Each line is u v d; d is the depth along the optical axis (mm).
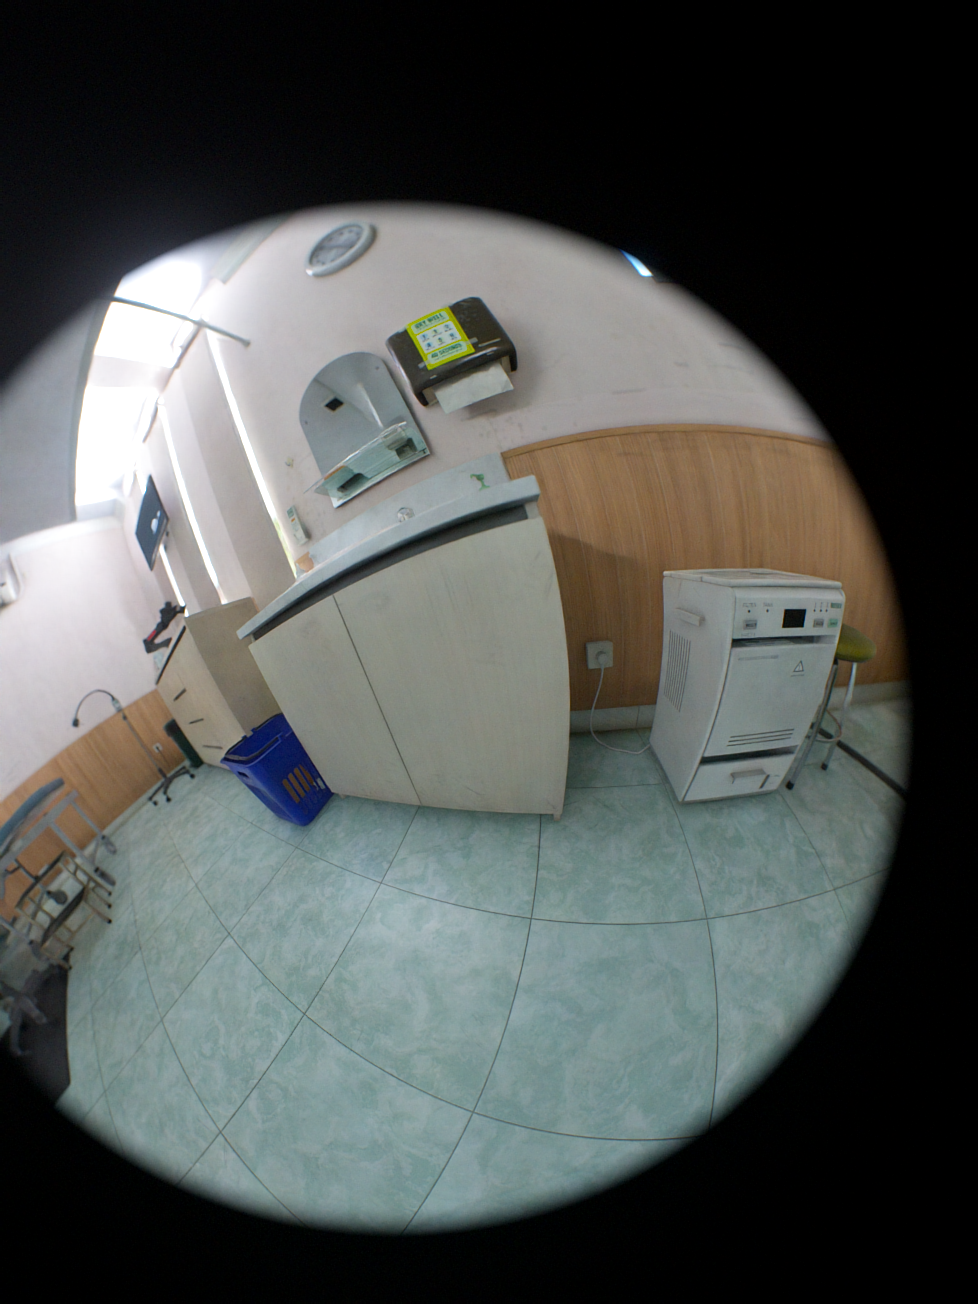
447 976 335
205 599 1309
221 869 784
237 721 990
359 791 846
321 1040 244
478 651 408
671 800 411
